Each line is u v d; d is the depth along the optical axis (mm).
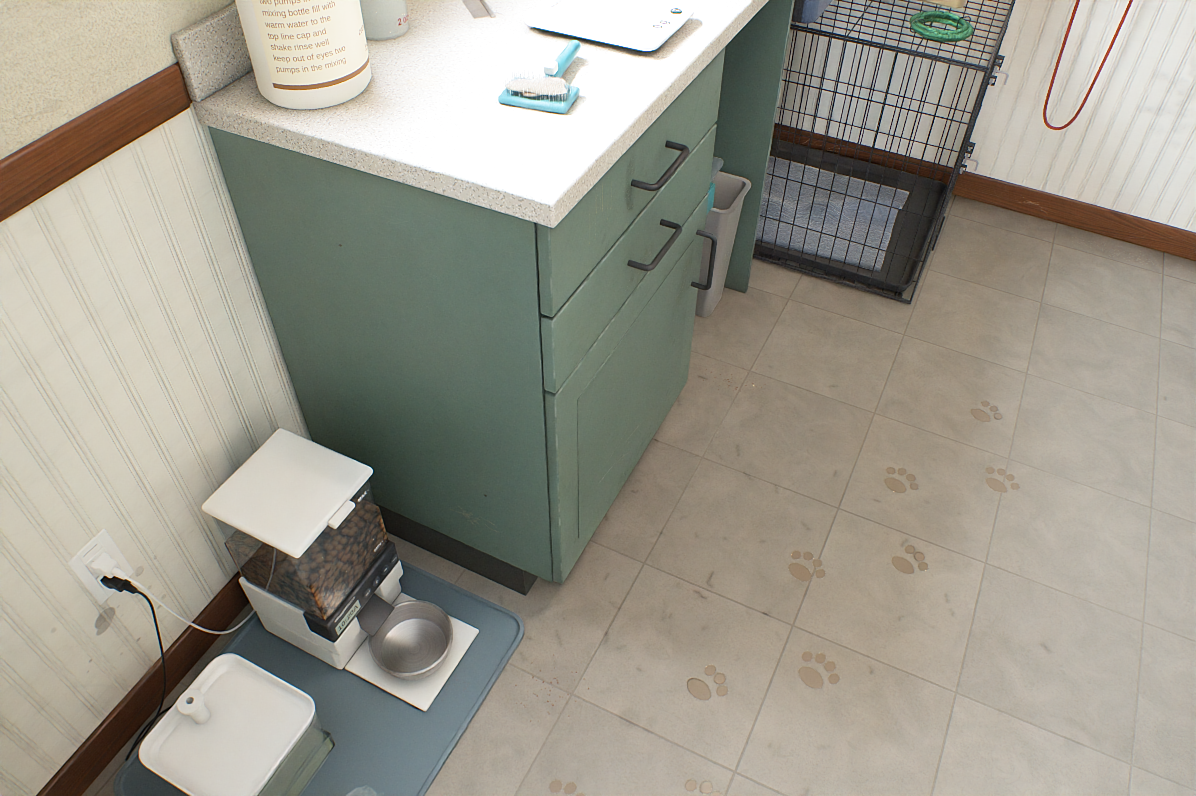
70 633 1259
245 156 1175
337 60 1091
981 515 1789
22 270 1007
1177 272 2382
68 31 958
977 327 2205
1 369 1024
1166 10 2070
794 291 2297
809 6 1885
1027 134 2425
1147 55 2154
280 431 1419
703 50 1259
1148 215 2410
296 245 1254
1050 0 2178
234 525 1294
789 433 1945
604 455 1520
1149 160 2315
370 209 1128
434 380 1317
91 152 1026
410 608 1575
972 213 2567
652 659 1561
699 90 1332
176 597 1452
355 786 1393
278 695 1355
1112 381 2072
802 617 1622
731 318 2218
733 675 1540
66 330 1090
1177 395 2040
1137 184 2370
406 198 1083
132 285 1162
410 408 1400
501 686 1522
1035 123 2395
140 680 1427
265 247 1294
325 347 1399
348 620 1454
